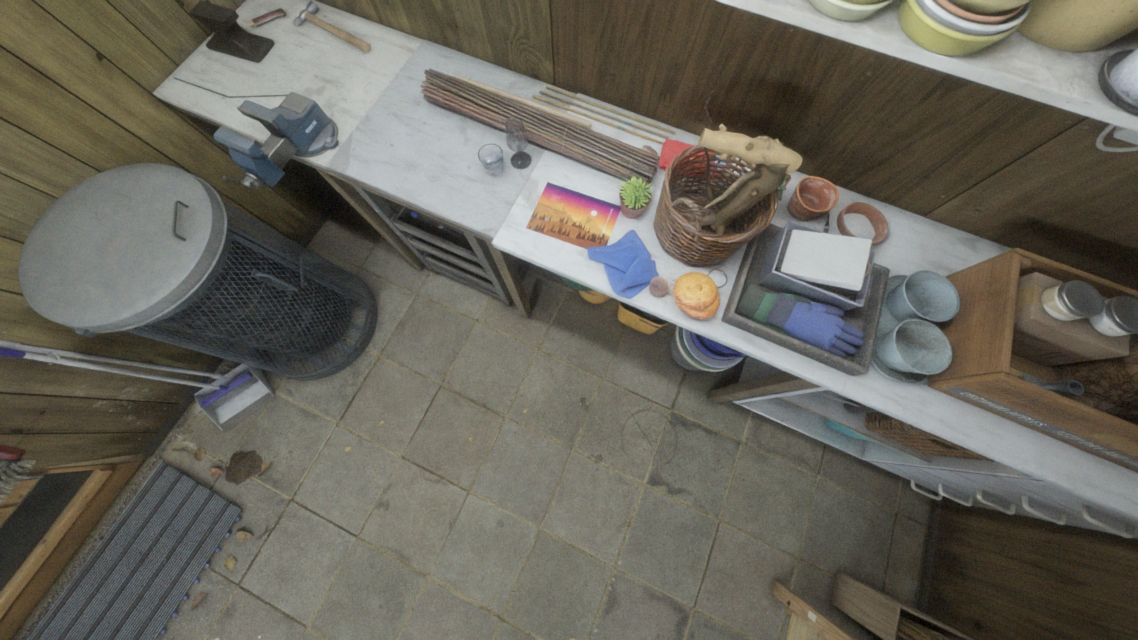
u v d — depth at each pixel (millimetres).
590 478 1803
